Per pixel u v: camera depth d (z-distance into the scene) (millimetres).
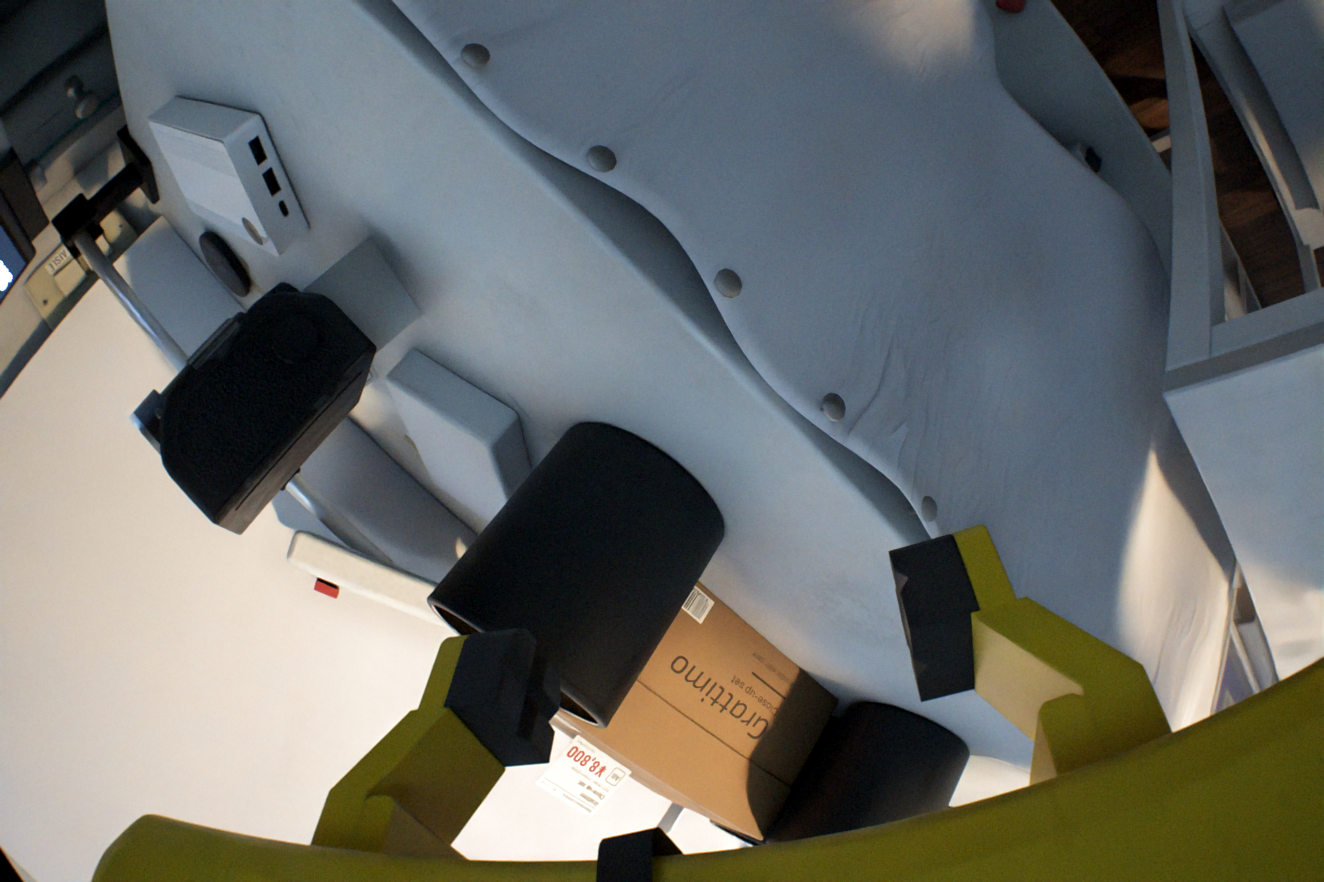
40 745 337
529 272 233
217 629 442
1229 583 372
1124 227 374
